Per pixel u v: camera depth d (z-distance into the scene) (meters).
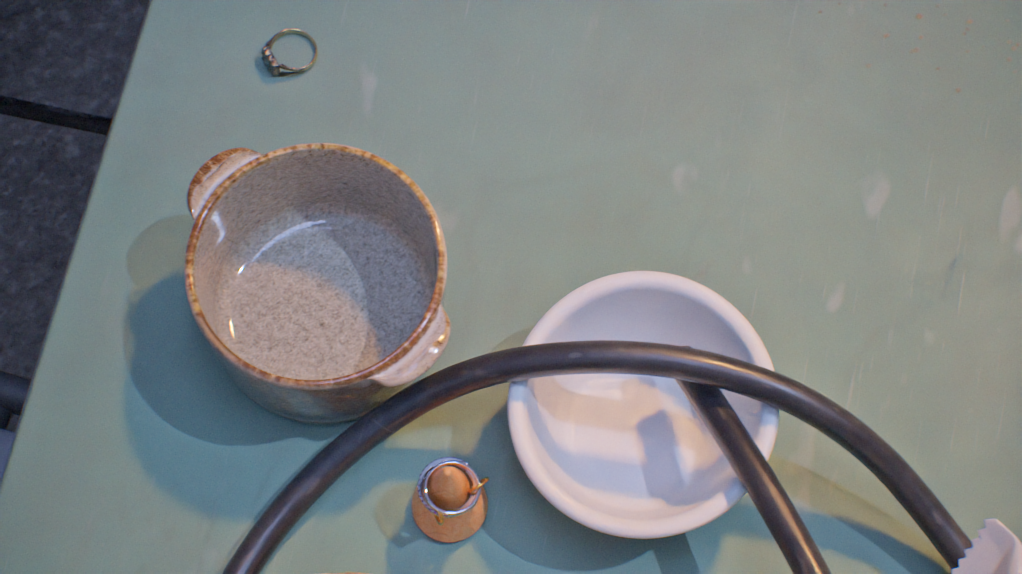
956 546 0.739
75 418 0.776
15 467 0.770
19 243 1.586
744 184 0.809
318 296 0.786
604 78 0.825
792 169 0.812
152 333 0.788
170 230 0.802
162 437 0.774
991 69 0.827
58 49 1.643
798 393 0.724
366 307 0.785
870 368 0.784
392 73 0.825
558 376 0.764
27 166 1.608
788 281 0.796
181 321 0.789
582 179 0.810
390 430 0.750
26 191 1.601
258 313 0.784
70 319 0.790
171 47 0.829
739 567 0.758
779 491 0.709
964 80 0.825
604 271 0.797
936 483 0.769
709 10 0.835
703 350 0.727
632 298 0.754
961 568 0.714
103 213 0.804
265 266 0.790
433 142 0.815
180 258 0.798
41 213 1.595
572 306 0.748
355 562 0.758
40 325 1.564
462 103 0.821
